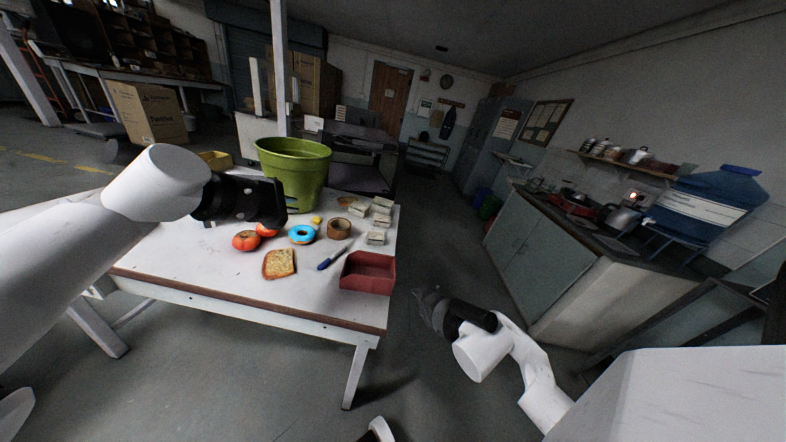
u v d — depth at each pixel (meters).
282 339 1.065
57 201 0.609
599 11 1.523
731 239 0.984
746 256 0.933
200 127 3.897
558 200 1.568
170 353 0.916
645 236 1.302
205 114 4.395
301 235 0.700
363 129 1.581
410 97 4.346
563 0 1.504
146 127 2.556
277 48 1.889
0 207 1.379
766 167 0.940
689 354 0.061
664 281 1.047
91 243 0.170
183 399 0.804
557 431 0.096
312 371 0.975
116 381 0.806
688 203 0.941
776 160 0.919
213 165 0.989
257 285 0.532
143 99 2.430
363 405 0.908
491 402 1.027
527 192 1.784
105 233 0.180
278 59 1.931
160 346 0.930
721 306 0.971
